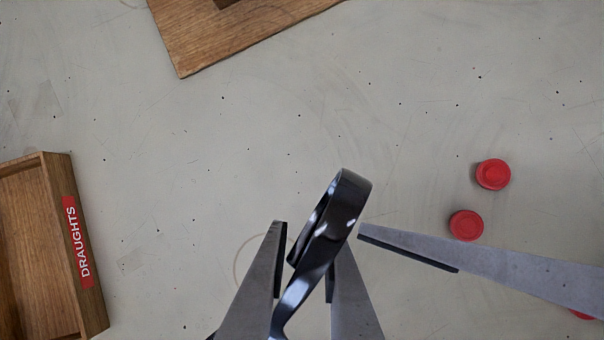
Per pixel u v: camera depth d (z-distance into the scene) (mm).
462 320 397
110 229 446
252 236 426
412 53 414
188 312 431
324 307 414
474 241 398
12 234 455
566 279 99
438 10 412
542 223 391
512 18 403
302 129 424
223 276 428
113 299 443
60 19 465
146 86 448
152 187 442
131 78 451
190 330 430
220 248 430
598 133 388
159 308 436
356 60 420
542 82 397
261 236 425
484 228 398
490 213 398
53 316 445
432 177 406
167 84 445
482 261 111
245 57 435
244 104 433
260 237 425
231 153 433
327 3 416
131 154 447
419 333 401
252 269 123
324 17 427
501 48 403
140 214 443
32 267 451
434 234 403
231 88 436
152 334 435
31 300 449
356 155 416
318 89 424
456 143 404
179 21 436
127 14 455
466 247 115
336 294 118
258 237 425
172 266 436
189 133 440
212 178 434
